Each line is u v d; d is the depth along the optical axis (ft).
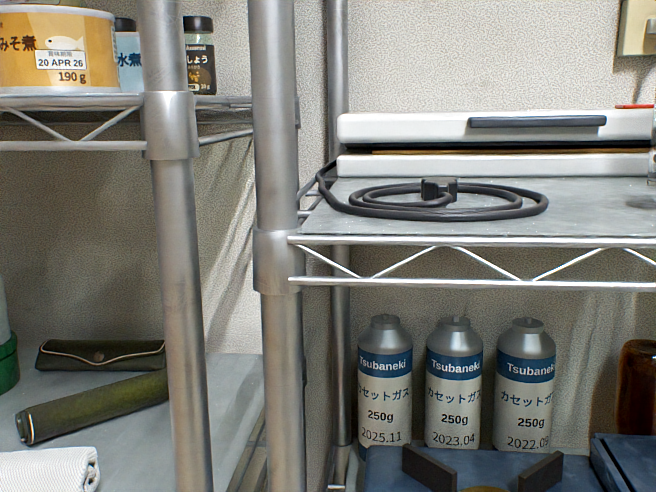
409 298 2.673
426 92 2.468
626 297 2.573
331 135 2.425
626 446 2.162
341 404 2.676
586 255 1.120
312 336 2.761
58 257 2.803
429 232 2.597
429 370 2.452
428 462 2.079
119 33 1.685
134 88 1.719
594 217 1.432
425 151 1.971
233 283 2.743
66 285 2.831
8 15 1.230
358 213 1.319
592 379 2.669
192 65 2.267
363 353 2.439
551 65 2.397
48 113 2.653
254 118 1.146
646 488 1.933
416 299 2.670
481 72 2.429
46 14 1.229
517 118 1.819
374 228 2.618
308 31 2.462
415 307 2.679
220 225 2.687
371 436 2.490
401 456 2.287
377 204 1.357
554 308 2.615
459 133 1.903
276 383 1.250
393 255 2.636
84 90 1.288
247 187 2.635
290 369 1.247
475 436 2.473
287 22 1.106
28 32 1.232
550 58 2.391
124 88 1.721
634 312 2.584
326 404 2.831
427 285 1.159
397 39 2.434
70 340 2.635
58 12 1.237
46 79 1.255
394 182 2.564
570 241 1.113
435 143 1.959
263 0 1.082
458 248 1.140
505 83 2.429
